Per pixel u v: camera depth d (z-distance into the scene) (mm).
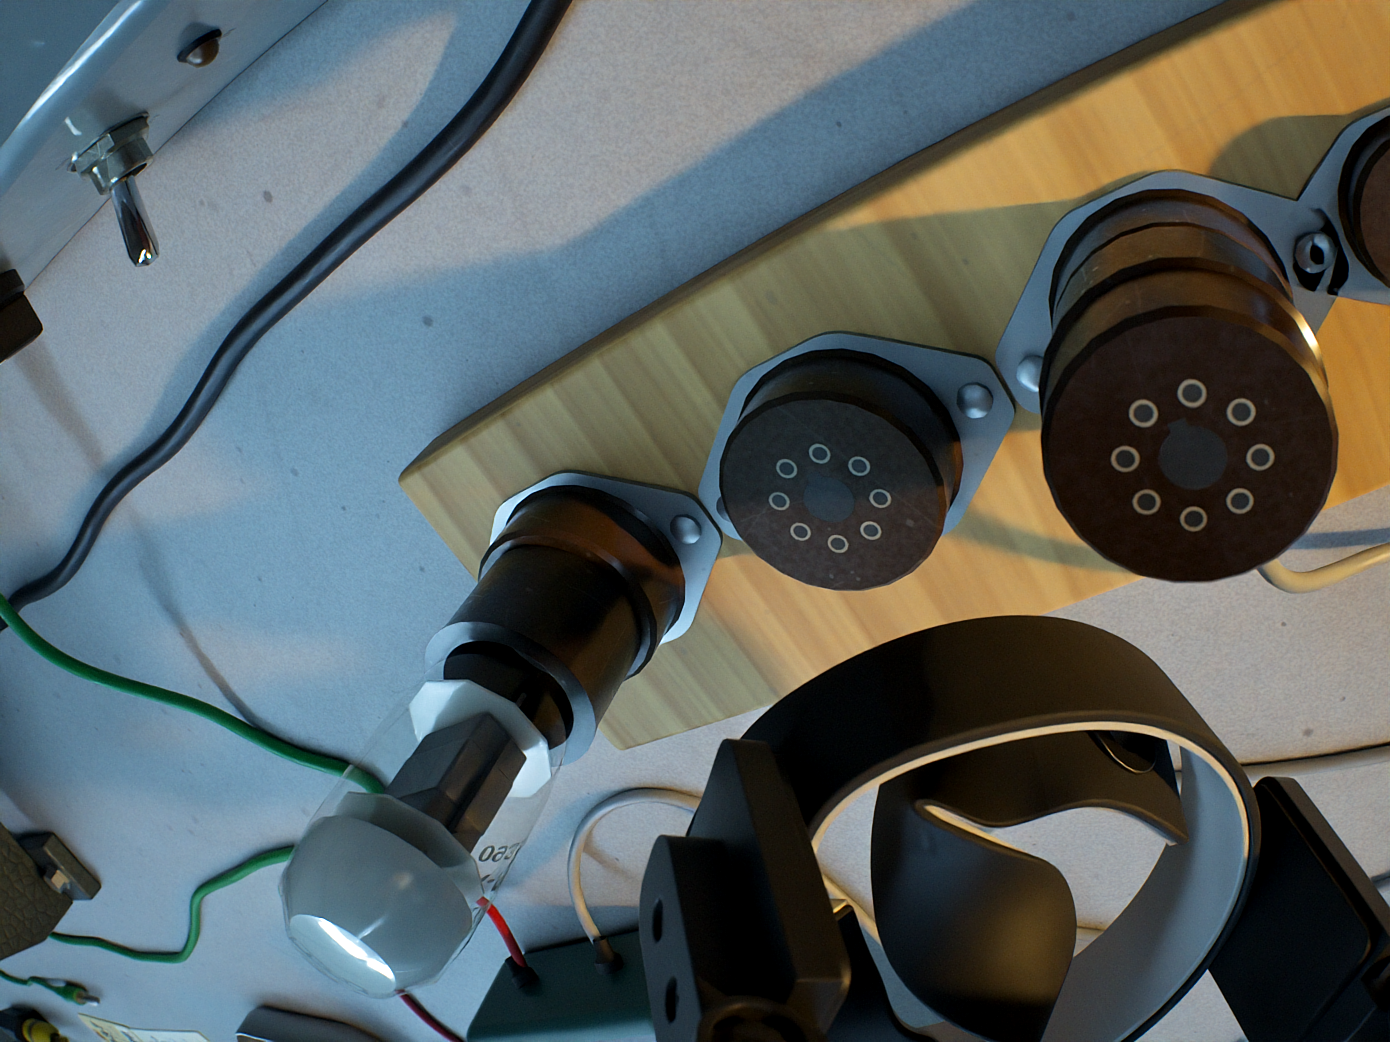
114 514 295
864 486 170
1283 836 147
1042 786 135
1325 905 134
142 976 557
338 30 186
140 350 252
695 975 107
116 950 536
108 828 436
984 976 134
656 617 202
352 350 230
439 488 220
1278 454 113
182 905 454
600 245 198
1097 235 141
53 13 115
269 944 439
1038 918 137
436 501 222
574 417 199
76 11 114
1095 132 141
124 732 372
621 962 304
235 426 256
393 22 182
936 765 139
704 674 226
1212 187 138
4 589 349
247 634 304
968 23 153
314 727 319
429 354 224
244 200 215
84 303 249
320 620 288
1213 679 208
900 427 163
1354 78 121
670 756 272
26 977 724
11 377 278
